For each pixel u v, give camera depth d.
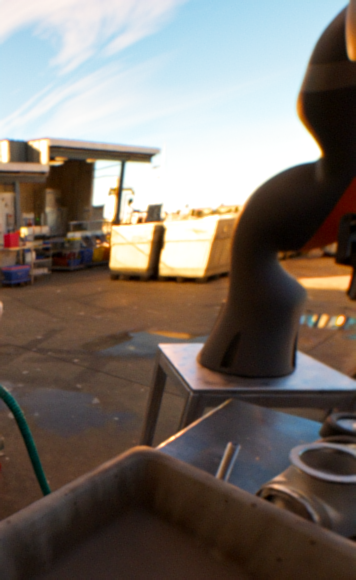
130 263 7.417
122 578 0.262
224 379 0.850
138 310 5.039
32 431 2.209
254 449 0.424
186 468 0.286
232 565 0.260
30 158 9.263
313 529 0.222
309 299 4.825
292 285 0.773
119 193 11.004
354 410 0.782
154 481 0.307
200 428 0.476
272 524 0.236
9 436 2.176
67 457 1.928
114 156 10.308
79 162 13.233
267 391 0.792
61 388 2.774
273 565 0.240
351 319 3.831
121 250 7.481
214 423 0.484
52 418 2.342
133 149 10.358
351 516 0.260
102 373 2.990
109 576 0.265
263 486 0.310
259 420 0.482
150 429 1.274
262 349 0.824
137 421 2.220
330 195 0.657
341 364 2.767
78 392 2.682
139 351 3.428
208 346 0.928
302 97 0.612
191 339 3.640
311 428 0.455
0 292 7.656
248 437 0.448
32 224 12.402
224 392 0.810
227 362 0.889
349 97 0.569
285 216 0.703
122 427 2.169
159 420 2.210
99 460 1.881
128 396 2.552
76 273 9.770
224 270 6.863
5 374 3.147
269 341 0.815
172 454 0.428
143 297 5.885
